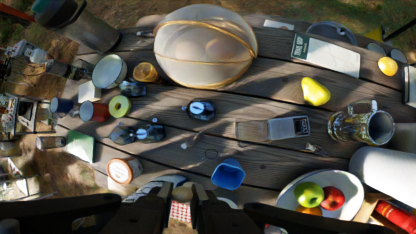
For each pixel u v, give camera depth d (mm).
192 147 427
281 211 51
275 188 367
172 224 1200
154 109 461
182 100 442
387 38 757
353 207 257
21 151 2104
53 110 517
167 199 67
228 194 360
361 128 221
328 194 283
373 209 240
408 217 145
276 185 367
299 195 303
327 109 351
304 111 363
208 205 59
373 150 261
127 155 477
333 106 343
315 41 354
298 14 1042
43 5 217
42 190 1833
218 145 411
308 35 364
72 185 1560
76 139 532
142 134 383
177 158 435
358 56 318
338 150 332
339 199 262
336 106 341
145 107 469
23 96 1257
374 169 220
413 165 134
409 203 117
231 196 354
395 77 284
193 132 429
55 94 1735
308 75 363
